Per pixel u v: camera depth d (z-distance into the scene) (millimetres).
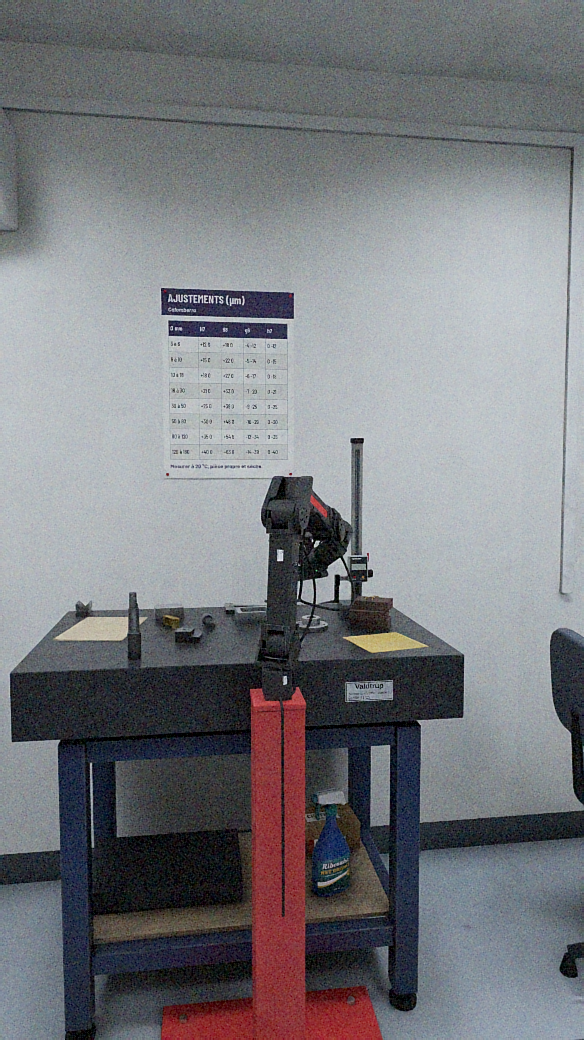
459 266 2169
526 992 1660
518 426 2234
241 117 2024
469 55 2014
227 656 1489
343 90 2081
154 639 1644
